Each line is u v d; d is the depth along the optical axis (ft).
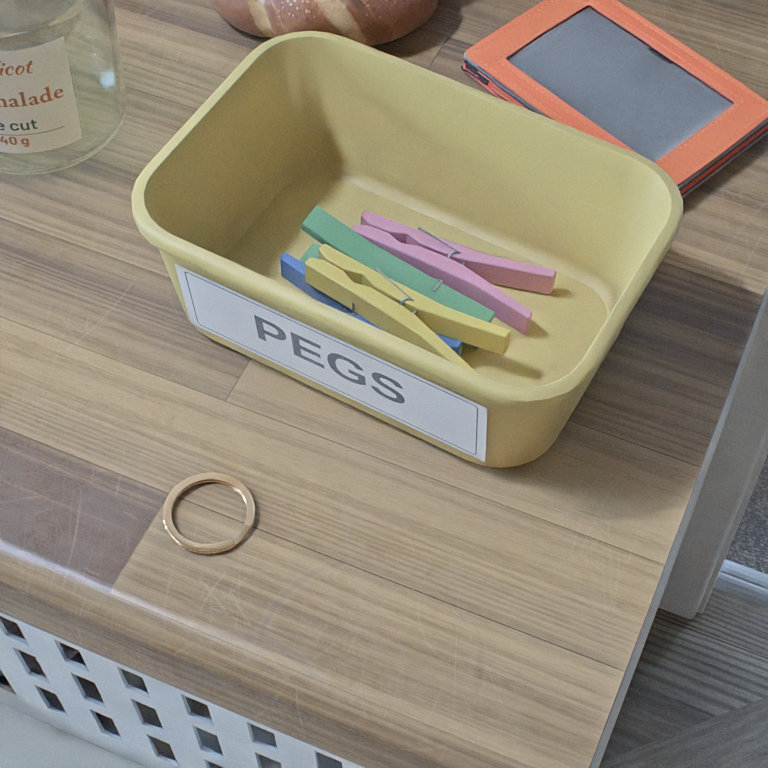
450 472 1.665
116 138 1.954
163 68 2.033
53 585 1.583
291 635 1.545
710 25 2.109
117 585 1.574
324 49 1.794
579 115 1.940
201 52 2.053
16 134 1.827
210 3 2.112
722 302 1.815
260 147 1.838
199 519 1.623
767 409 3.915
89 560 1.590
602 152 1.691
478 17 2.106
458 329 1.695
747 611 4.887
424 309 1.693
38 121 1.816
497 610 1.567
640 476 1.667
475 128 1.761
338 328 1.541
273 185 1.891
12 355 1.745
